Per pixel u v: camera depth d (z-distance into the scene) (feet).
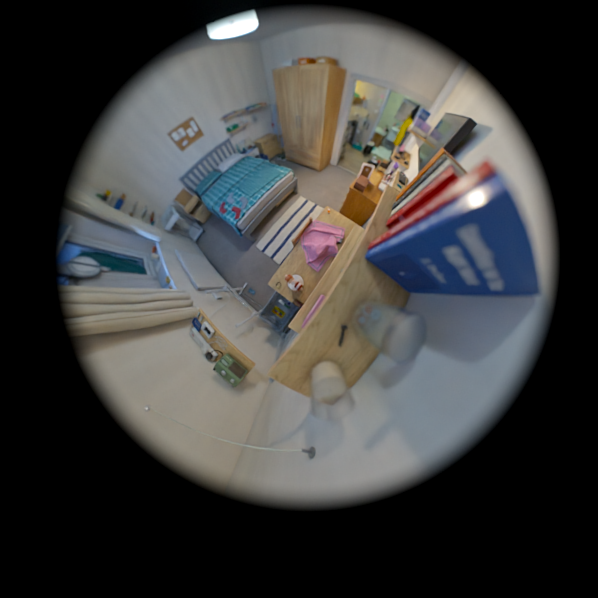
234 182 4.836
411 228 0.372
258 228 6.281
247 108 3.400
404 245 0.413
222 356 1.656
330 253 3.166
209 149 4.101
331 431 0.295
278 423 0.591
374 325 0.667
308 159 6.666
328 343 0.645
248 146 5.822
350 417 0.330
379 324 0.667
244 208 4.432
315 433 0.327
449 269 0.286
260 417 0.853
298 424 0.477
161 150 1.888
